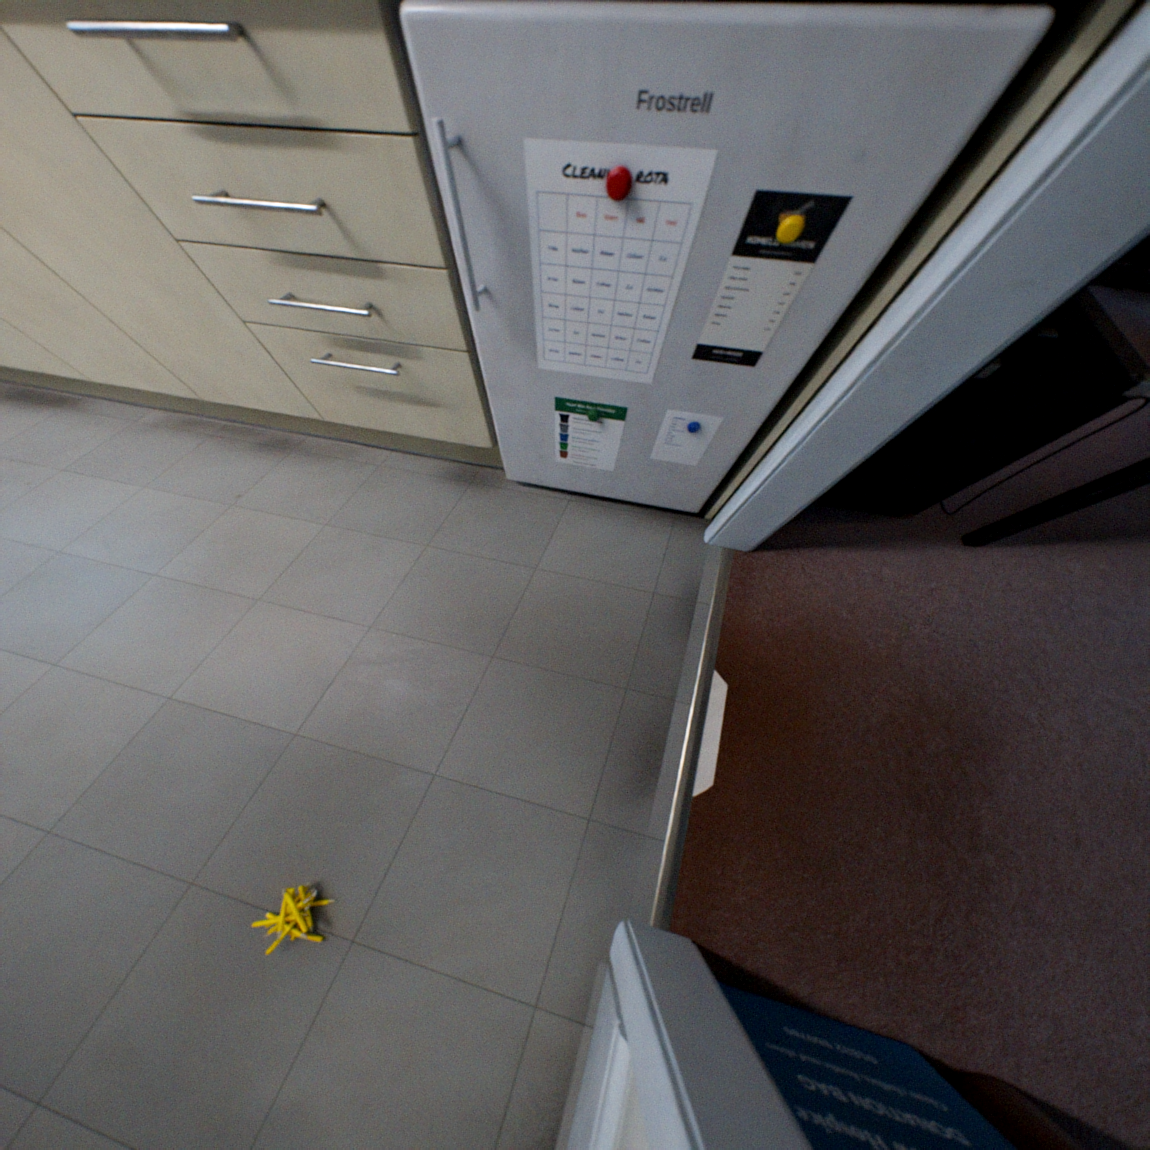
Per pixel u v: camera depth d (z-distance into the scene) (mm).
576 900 604
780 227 412
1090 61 299
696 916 593
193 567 937
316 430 1165
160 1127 486
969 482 834
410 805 672
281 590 902
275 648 826
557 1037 527
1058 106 316
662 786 687
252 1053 519
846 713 754
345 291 633
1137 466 679
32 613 870
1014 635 841
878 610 874
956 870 623
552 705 762
